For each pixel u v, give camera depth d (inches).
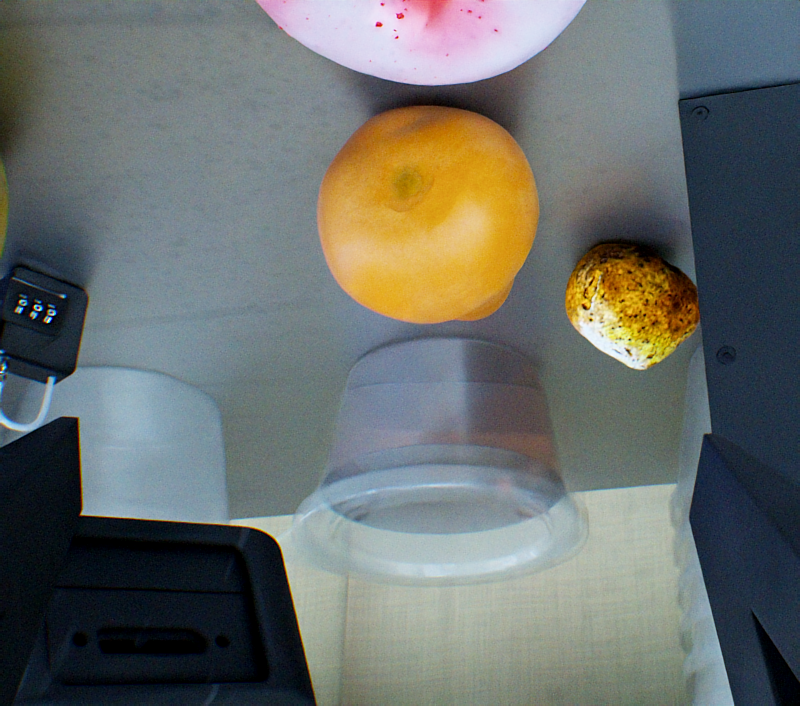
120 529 6.55
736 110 16.38
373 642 30.51
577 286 19.03
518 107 16.67
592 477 27.07
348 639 30.51
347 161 15.44
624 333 18.78
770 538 4.43
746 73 16.35
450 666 29.86
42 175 17.33
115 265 19.27
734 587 4.74
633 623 30.22
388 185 15.16
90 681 5.99
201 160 17.24
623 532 31.41
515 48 13.41
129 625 6.30
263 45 15.43
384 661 30.27
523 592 30.61
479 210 15.06
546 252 19.62
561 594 30.70
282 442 24.79
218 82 15.94
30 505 4.32
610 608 30.52
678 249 19.76
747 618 4.61
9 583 4.20
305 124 16.72
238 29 15.17
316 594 31.45
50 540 4.56
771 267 15.12
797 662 4.19
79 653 6.04
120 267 19.32
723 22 15.53
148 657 6.24
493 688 29.42
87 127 16.53
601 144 17.43
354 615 30.82
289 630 6.77
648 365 19.15
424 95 16.37
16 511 4.20
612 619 30.37
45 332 19.00
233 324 20.92
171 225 18.47
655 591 30.46
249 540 6.98
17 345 18.56
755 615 4.54
